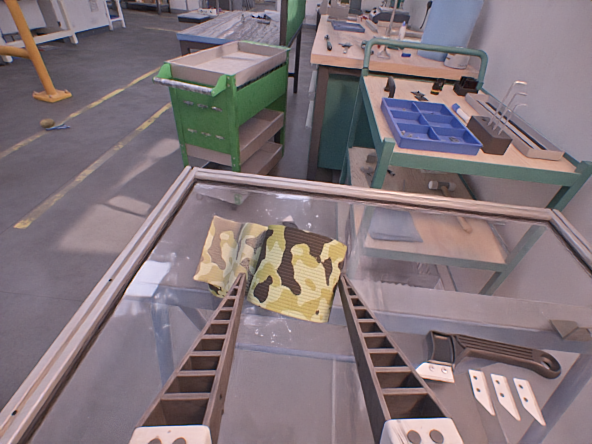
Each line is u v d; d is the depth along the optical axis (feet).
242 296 0.580
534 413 1.168
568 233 2.029
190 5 24.853
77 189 6.086
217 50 5.572
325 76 4.562
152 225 1.772
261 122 6.865
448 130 2.643
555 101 2.968
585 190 2.536
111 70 12.130
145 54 14.460
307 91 12.307
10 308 4.020
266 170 6.620
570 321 1.512
